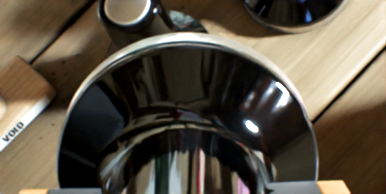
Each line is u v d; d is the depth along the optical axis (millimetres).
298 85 515
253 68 217
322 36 522
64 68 545
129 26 461
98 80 219
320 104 510
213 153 198
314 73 516
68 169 224
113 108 216
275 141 217
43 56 550
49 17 558
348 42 518
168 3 547
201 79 214
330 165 497
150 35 468
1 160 532
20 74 529
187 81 214
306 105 510
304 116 221
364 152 496
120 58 220
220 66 215
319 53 519
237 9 537
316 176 227
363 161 494
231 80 215
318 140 503
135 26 459
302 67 518
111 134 216
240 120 213
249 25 533
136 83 215
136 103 214
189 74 214
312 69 517
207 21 538
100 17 465
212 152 199
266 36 528
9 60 534
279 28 523
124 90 216
